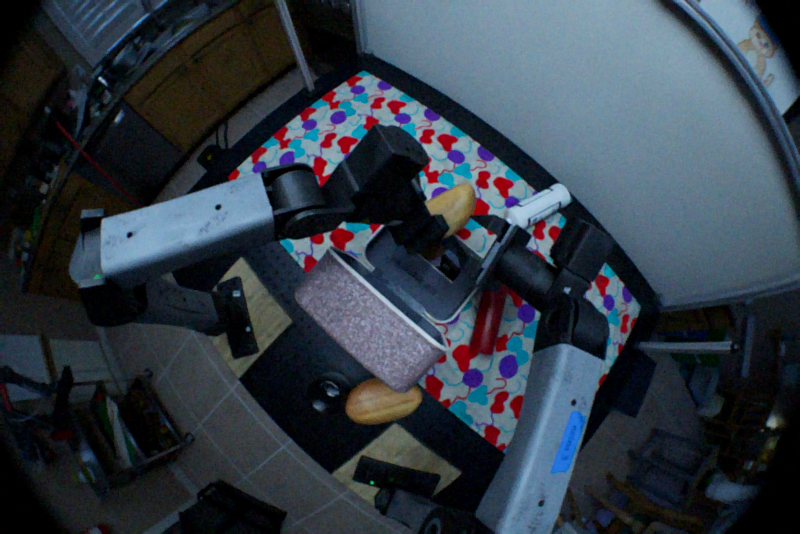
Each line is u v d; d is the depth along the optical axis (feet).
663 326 3.052
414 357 1.122
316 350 1.744
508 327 1.744
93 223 0.429
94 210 0.420
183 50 3.163
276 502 3.471
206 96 4.464
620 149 1.292
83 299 0.364
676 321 2.698
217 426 3.897
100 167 3.062
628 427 3.616
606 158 1.447
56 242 2.558
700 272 1.138
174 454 3.224
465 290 1.801
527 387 0.654
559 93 1.382
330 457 1.540
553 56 1.186
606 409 1.523
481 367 1.681
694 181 0.885
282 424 1.588
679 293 1.450
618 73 0.920
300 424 1.592
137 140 3.614
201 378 4.153
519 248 1.053
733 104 0.355
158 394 3.988
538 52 1.244
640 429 3.545
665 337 4.087
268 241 0.785
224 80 4.559
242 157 2.146
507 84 1.665
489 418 1.582
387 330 1.152
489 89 1.839
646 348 1.500
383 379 1.125
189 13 3.203
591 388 0.543
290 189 0.741
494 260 1.071
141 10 2.164
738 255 0.718
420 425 1.590
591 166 1.617
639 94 0.899
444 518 0.507
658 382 3.813
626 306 1.736
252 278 1.807
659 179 1.144
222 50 3.895
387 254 1.873
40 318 2.033
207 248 0.621
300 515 3.401
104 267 0.404
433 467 1.452
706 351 0.850
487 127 2.169
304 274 1.867
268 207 0.688
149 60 2.702
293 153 2.126
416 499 0.883
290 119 2.235
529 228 1.923
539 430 0.497
